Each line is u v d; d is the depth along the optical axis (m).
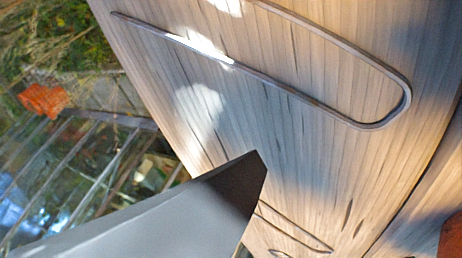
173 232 0.054
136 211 0.052
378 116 0.095
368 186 0.133
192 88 0.134
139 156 1.517
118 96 1.898
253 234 0.311
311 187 0.163
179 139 0.185
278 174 0.165
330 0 0.070
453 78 0.066
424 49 0.066
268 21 0.087
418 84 0.076
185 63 0.121
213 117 0.146
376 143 0.106
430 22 0.059
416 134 0.091
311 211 0.192
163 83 0.142
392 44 0.071
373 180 0.127
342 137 0.113
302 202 0.184
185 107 0.152
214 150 0.178
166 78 0.138
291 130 0.127
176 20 0.102
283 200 0.194
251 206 0.074
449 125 0.088
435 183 0.106
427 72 0.071
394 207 0.137
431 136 0.088
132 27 0.117
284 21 0.084
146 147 1.567
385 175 0.119
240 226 0.069
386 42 0.071
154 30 0.107
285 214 0.215
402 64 0.074
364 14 0.068
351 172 0.131
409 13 0.060
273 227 0.247
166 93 0.148
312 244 0.258
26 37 1.691
